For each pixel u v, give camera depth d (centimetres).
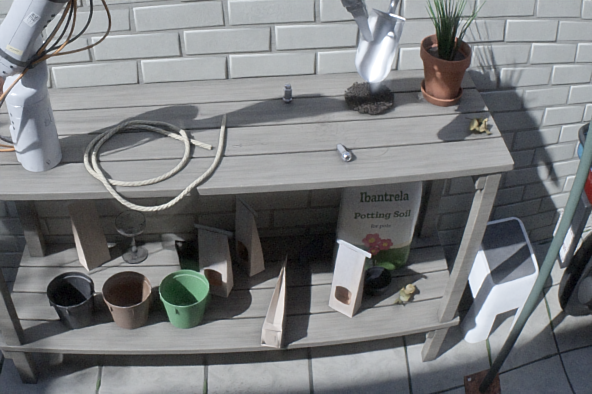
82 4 163.2
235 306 175.3
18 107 139.1
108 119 160.9
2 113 171.0
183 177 138.7
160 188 137.0
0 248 214.5
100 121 160.7
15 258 216.0
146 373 183.7
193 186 134.9
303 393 166.7
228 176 136.6
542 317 156.8
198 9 159.4
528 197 175.5
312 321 165.3
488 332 159.3
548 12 141.1
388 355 169.6
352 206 163.8
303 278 178.8
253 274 183.6
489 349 156.4
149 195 138.0
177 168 140.2
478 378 148.7
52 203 200.0
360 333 157.8
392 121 142.1
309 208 188.7
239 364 180.6
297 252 187.7
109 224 201.6
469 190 177.0
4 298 164.6
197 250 195.9
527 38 146.9
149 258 196.4
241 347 163.2
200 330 170.5
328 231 192.6
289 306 171.4
